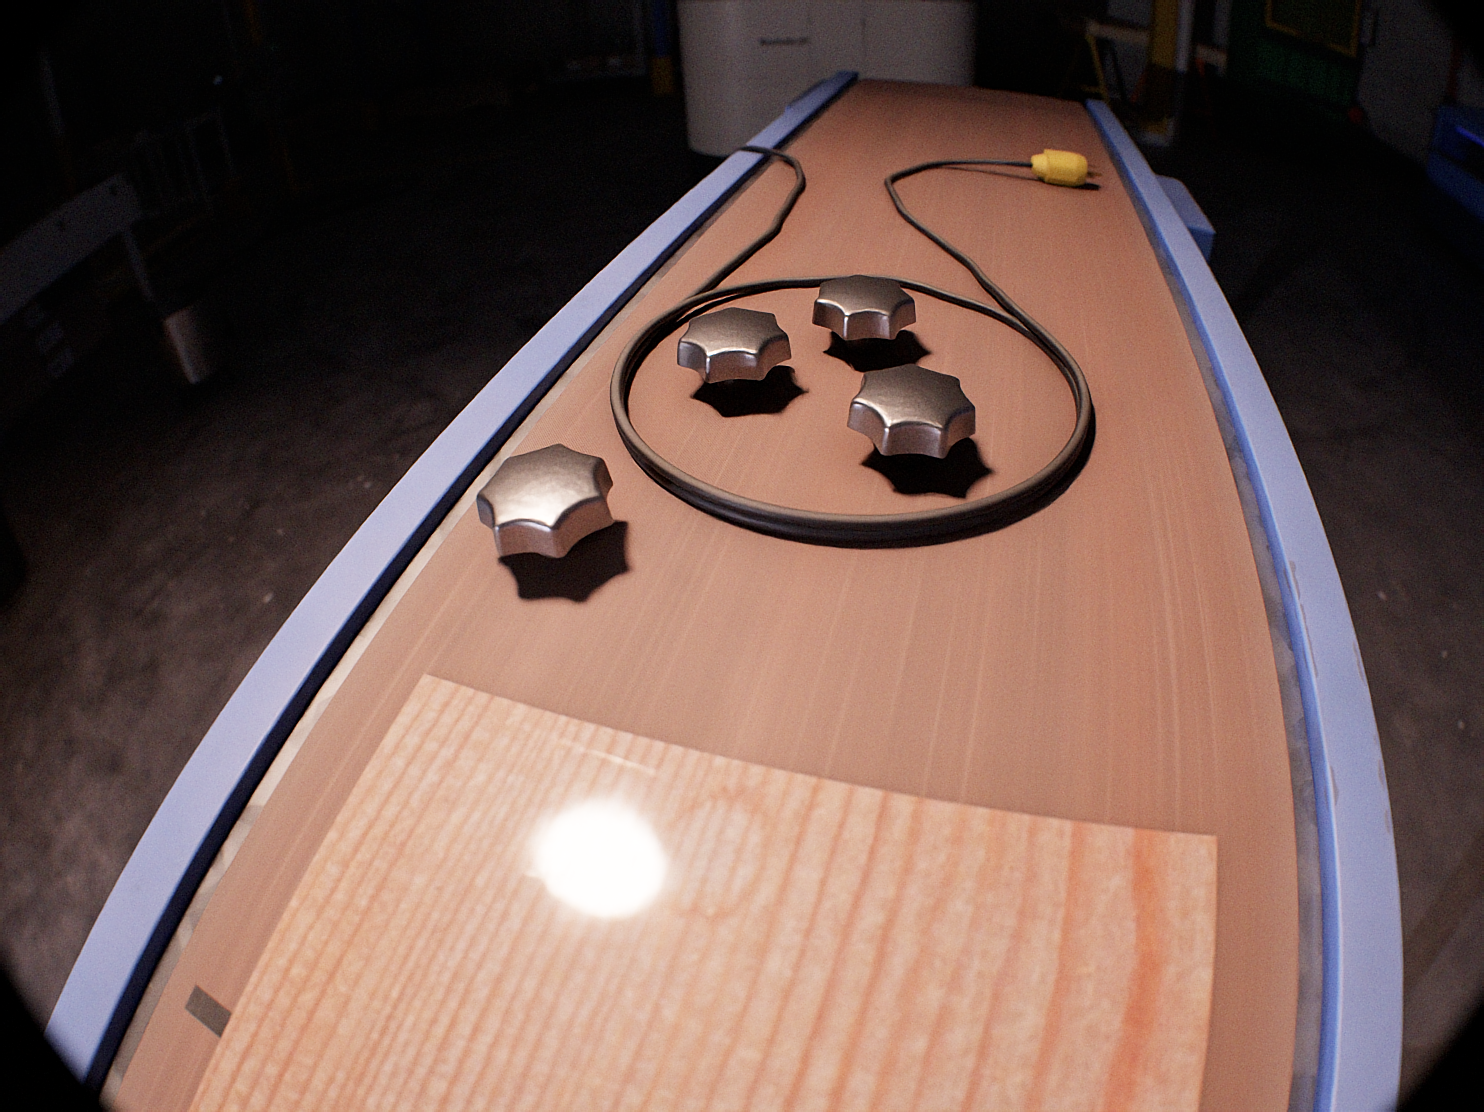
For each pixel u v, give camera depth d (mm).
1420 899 792
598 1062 181
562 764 258
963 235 592
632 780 253
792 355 453
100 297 2845
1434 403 1830
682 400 423
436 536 362
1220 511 340
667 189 3098
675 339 474
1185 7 3313
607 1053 183
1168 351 453
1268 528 334
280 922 206
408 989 194
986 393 418
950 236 590
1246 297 2301
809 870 227
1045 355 448
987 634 295
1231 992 178
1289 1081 148
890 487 362
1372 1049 143
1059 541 331
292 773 255
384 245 2948
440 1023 187
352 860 227
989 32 4956
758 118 2331
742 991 198
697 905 219
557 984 199
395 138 4867
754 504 337
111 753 1119
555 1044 185
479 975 200
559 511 305
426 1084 171
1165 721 258
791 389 426
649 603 316
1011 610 304
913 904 216
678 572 328
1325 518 1460
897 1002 192
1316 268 2587
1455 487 1519
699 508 357
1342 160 4619
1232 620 290
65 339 2483
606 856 232
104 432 2058
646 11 5346
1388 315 2302
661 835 238
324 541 1555
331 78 6022
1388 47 3746
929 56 2158
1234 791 232
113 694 1229
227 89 5512
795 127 873
